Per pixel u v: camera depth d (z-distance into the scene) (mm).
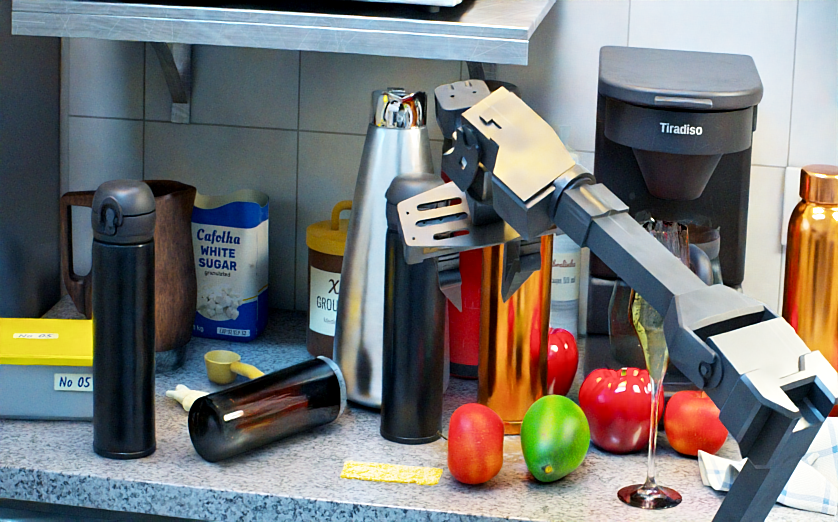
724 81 2261
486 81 2389
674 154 2241
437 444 2190
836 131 2518
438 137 2549
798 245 2197
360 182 2240
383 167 2221
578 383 2413
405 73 2534
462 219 1834
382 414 2194
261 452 2129
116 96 2562
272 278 2601
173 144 2571
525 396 2225
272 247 2592
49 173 2544
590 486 2105
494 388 2223
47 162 2533
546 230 1838
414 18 2145
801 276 2200
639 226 1672
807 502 2082
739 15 2495
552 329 2344
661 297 1616
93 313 2059
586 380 2201
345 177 2567
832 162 2527
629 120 2226
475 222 1811
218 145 2568
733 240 2416
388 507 2018
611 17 2504
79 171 2586
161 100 2559
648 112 2211
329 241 2385
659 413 2195
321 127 2555
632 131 2225
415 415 2176
